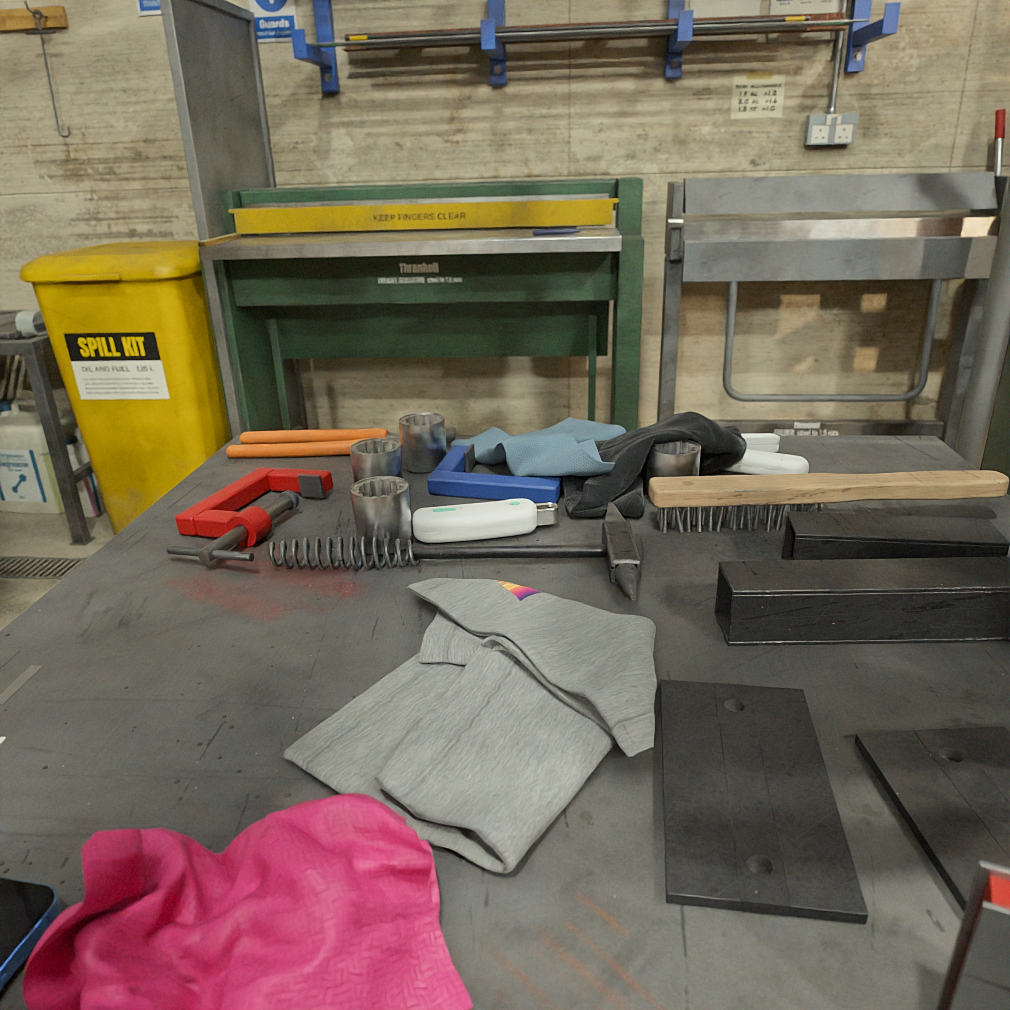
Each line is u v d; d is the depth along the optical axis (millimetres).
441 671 478
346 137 2675
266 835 309
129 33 2604
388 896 305
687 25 2193
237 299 2380
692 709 440
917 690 459
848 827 368
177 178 2777
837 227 2356
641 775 403
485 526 644
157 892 297
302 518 706
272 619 551
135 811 390
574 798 390
